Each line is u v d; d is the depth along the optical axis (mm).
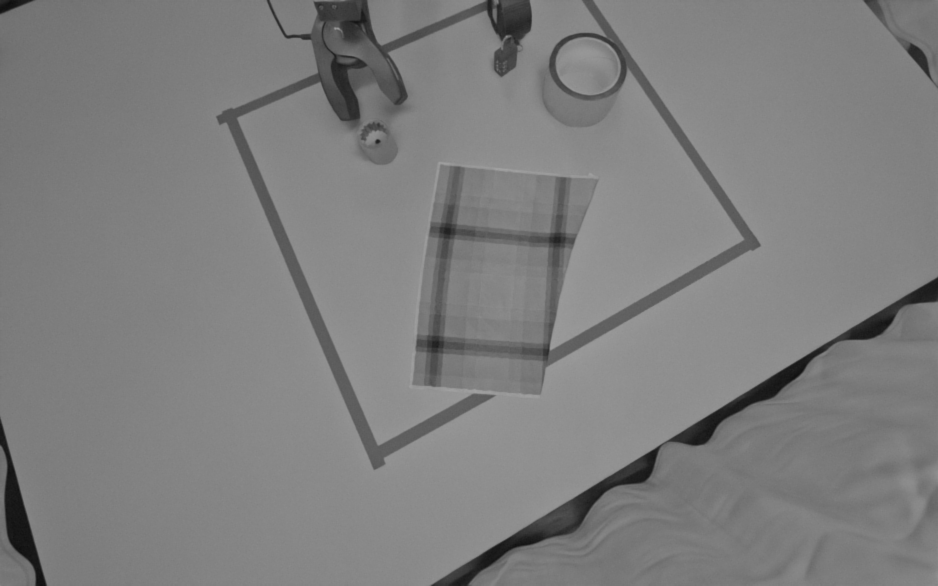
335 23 496
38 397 543
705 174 616
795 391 525
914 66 658
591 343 562
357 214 600
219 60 653
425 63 655
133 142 622
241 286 576
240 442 532
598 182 613
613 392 548
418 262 585
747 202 608
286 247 588
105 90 640
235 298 572
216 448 530
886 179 617
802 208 606
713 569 314
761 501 339
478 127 631
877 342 507
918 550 264
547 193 607
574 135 629
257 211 600
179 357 555
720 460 459
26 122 627
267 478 523
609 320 569
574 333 565
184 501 517
